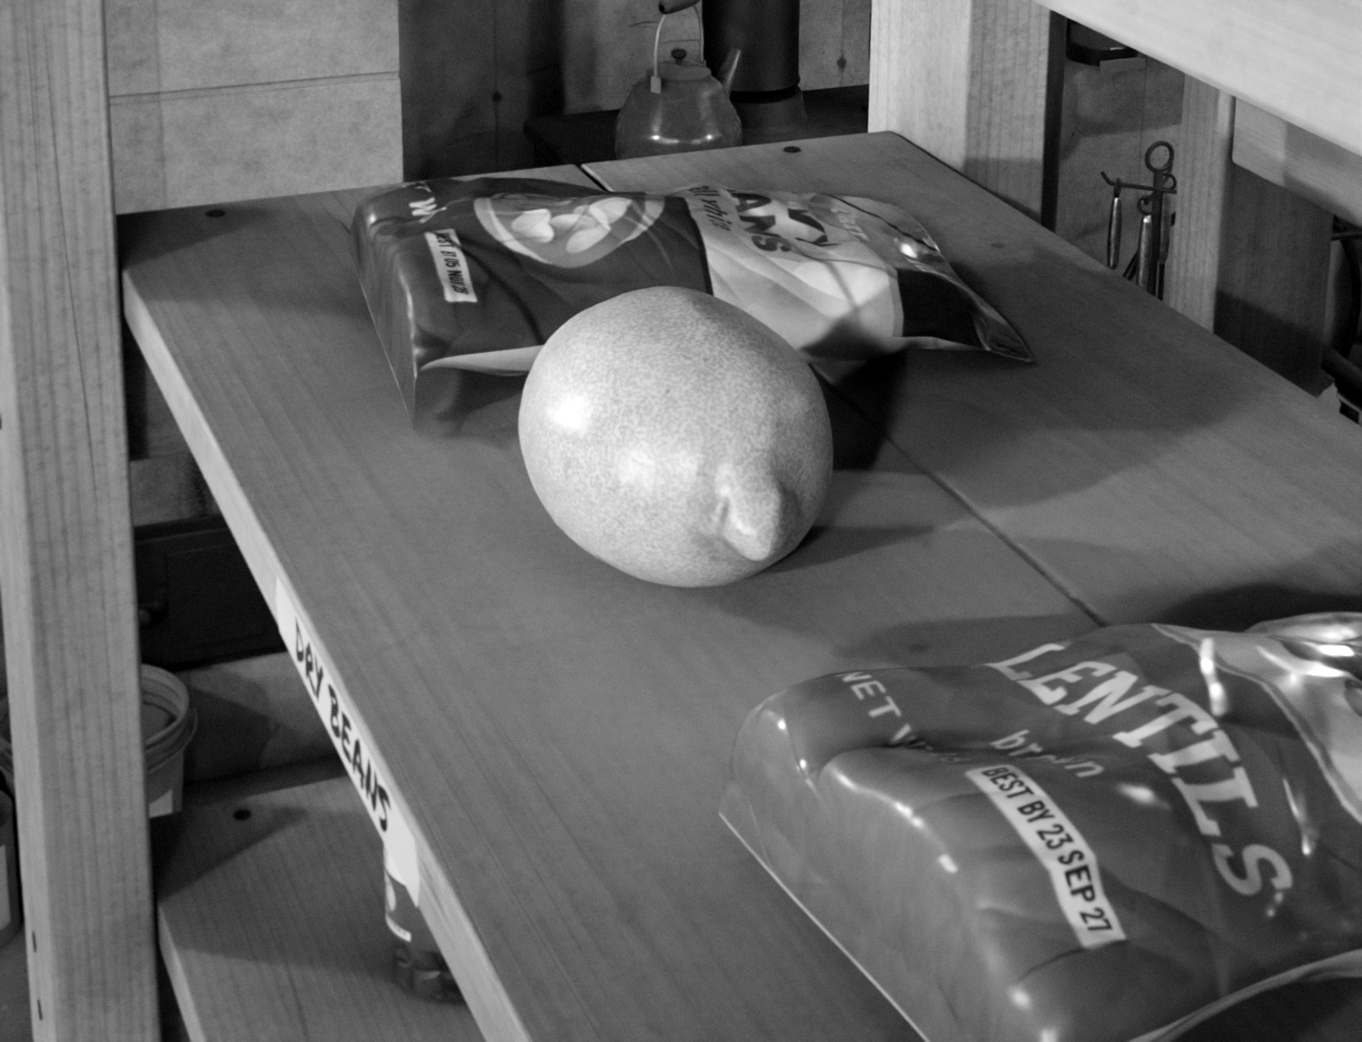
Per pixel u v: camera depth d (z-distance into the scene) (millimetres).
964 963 442
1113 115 4530
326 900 929
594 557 658
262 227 901
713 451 605
